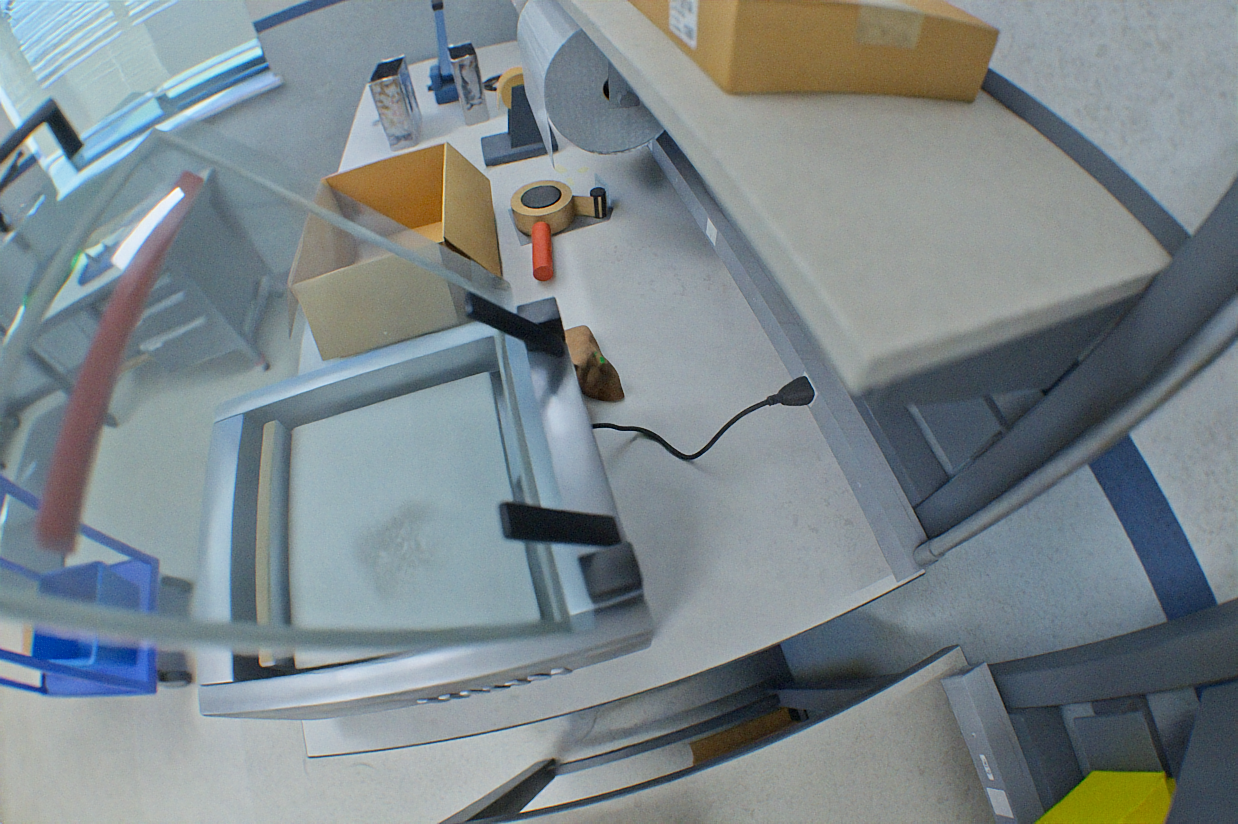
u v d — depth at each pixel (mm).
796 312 609
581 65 541
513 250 850
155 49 1004
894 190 198
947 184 206
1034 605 373
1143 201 202
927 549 414
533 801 1057
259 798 952
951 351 163
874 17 212
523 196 853
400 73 1361
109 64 929
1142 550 252
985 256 177
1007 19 246
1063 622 336
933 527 452
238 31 1137
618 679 489
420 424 464
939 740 432
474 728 453
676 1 263
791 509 595
